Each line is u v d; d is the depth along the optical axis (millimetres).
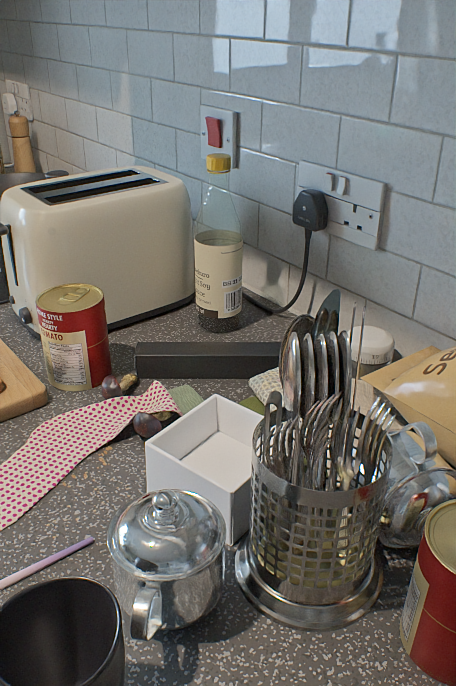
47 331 721
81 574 519
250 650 460
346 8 698
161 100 1055
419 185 695
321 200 799
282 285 947
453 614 402
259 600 491
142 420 658
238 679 440
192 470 541
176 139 1055
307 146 815
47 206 781
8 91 1587
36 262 791
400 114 686
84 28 1190
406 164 700
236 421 632
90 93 1251
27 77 1483
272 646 463
